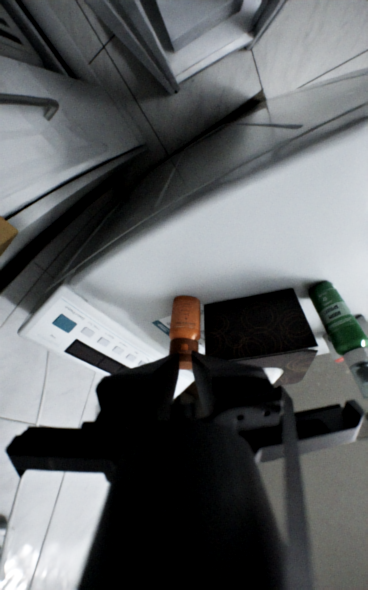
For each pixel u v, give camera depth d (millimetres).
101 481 376
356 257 172
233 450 53
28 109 223
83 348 286
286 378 216
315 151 113
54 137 257
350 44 455
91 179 341
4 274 505
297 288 210
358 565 482
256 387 80
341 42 455
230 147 246
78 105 339
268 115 274
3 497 234
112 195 806
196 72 470
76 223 573
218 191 142
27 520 245
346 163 114
